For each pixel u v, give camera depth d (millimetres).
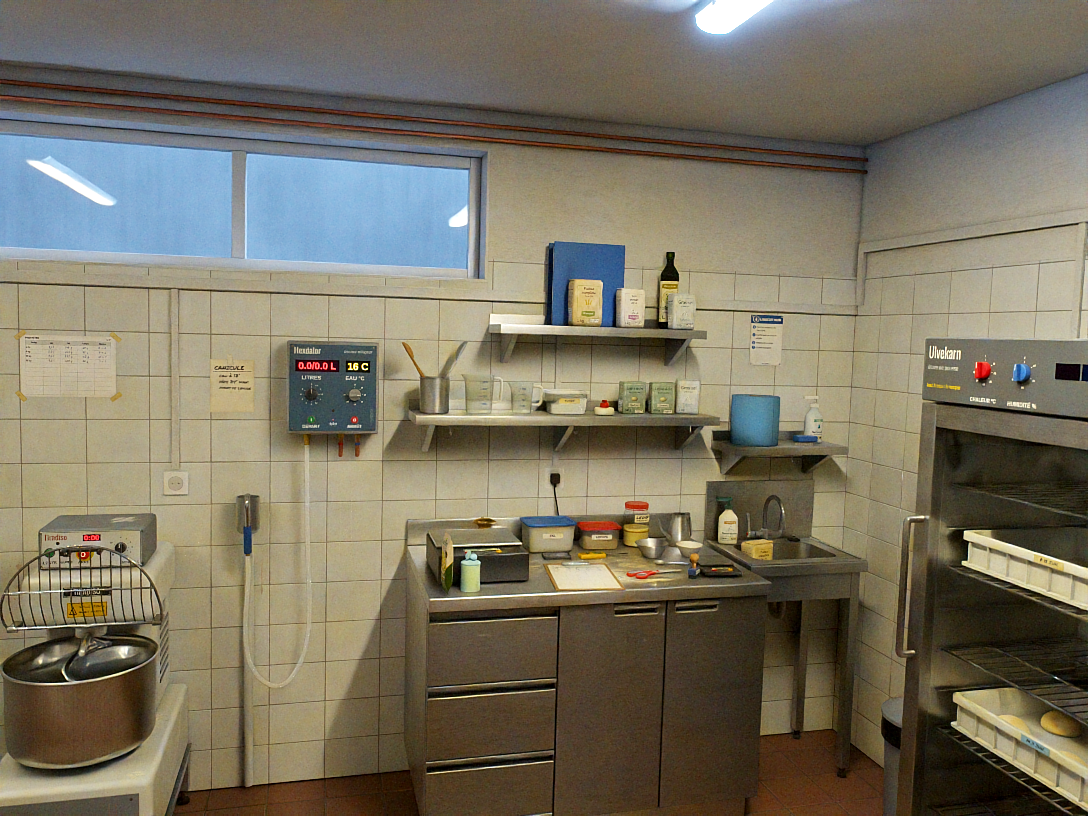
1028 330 2860
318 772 3354
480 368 3383
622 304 3292
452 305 3336
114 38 2596
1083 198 2658
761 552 3492
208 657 3215
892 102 3036
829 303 3743
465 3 2240
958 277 3174
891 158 3550
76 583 2636
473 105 3238
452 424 3111
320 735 3344
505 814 2828
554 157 3388
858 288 3730
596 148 3397
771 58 2603
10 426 2988
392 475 3331
